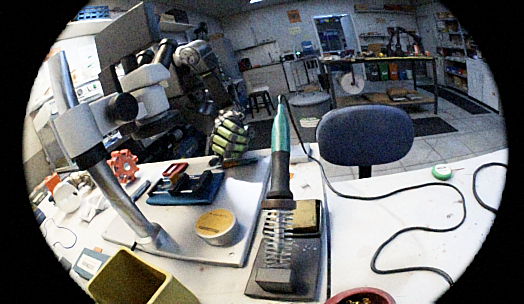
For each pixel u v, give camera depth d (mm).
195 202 328
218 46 3726
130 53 241
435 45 3385
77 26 877
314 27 4489
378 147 735
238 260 213
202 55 657
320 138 775
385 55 2281
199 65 686
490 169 206
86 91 966
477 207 166
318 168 376
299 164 404
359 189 296
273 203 184
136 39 228
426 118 2176
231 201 324
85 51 1229
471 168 236
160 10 2310
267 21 4583
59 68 126
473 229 142
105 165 200
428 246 162
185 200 333
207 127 1090
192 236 263
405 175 290
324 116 744
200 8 3343
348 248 206
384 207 246
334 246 215
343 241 218
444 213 192
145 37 226
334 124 730
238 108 839
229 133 402
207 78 731
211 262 218
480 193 182
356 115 692
